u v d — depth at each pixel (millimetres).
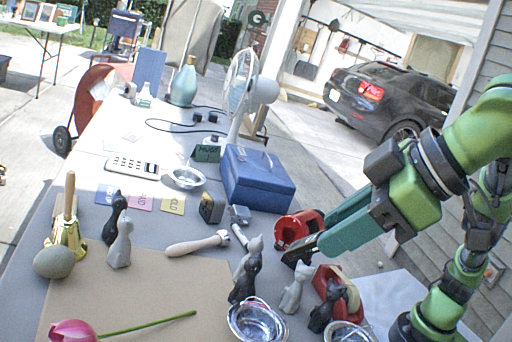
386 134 5387
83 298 559
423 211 294
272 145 4330
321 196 3382
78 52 5815
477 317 1805
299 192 3299
